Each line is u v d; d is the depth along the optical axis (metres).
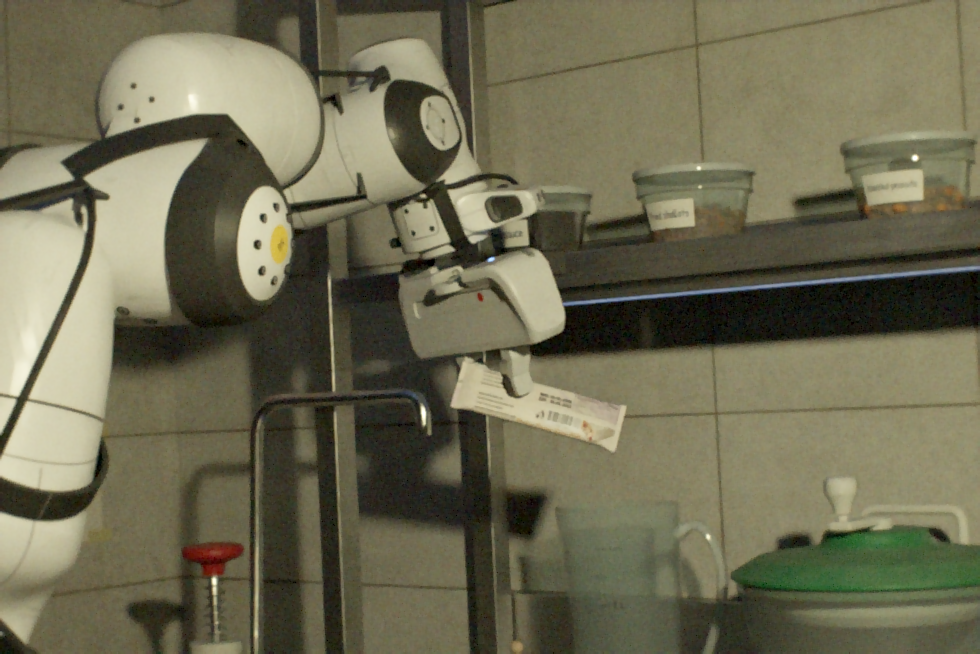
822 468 1.777
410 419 2.136
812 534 1.784
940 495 1.696
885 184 1.461
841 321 1.765
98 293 0.957
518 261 1.442
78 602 2.263
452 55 2.027
